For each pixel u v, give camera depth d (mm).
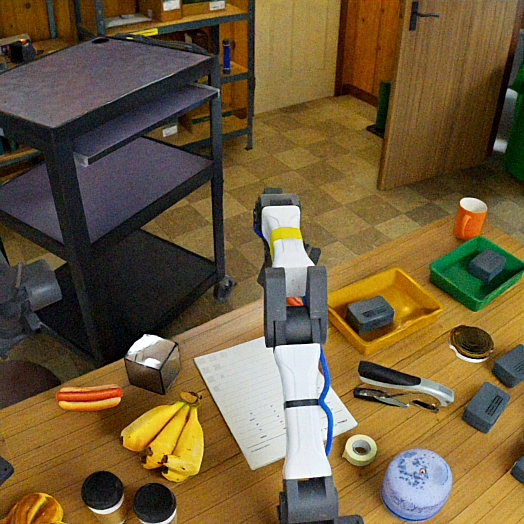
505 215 2902
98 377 1064
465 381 1063
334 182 3127
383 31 3677
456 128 3048
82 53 1733
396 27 3560
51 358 2058
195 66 1594
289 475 734
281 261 823
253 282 2435
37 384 1338
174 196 1754
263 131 3647
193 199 2966
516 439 946
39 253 2581
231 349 1122
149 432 873
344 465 918
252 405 1011
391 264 1359
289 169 3237
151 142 2029
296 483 727
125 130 1441
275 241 872
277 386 1048
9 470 872
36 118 1306
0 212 1646
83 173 1847
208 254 2588
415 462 829
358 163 3315
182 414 892
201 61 1615
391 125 2792
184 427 874
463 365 1097
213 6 2840
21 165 2713
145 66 1599
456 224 1441
